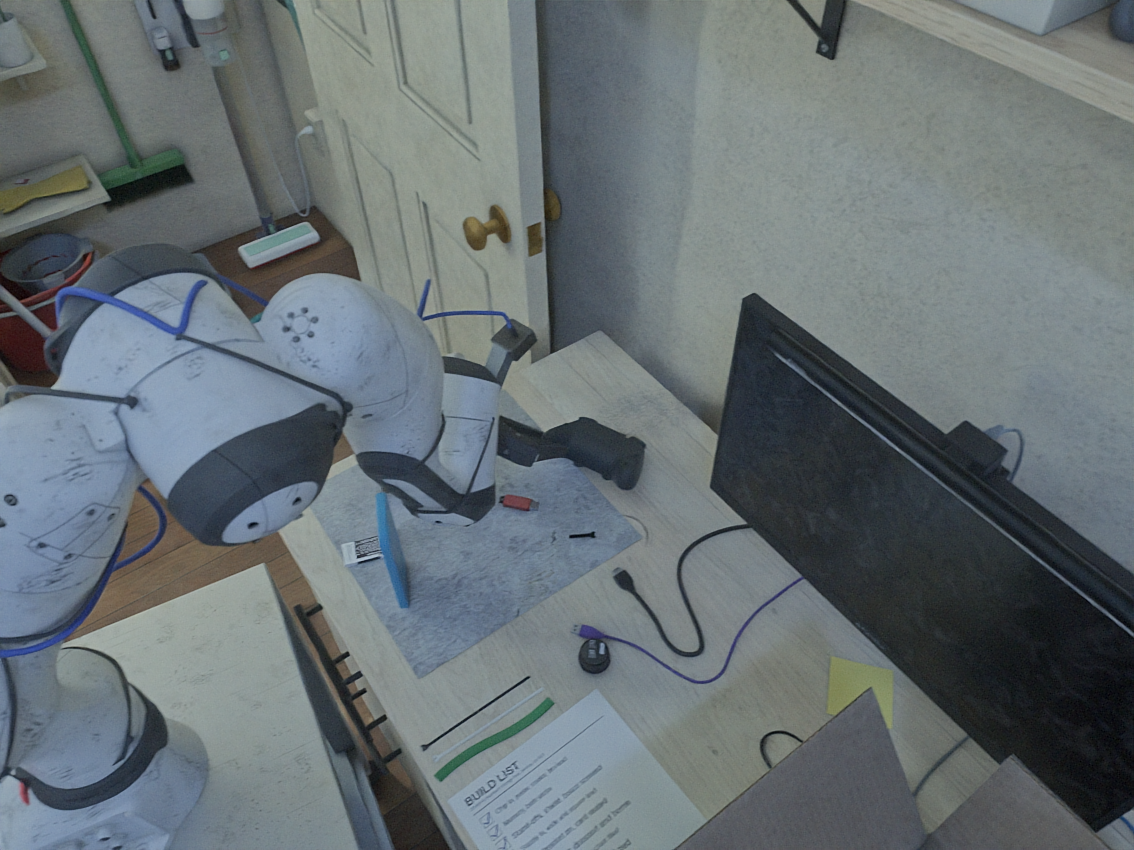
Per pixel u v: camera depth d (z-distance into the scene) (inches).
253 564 80.11
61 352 21.64
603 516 47.69
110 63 93.38
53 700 27.32
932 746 38.83
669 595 44.33
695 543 46.17
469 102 49.41
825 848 29.56
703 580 44.90
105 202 101.17
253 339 22.36
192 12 86.13
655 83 46.54
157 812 34.48
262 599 43.19
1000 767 27.28
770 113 40.52
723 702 40.43
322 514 48.09
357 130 68.48
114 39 92.17
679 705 40.37
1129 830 36.21
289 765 37.57
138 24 92.67
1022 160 31.16
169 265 22.03
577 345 57.10
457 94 49.75
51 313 93.39
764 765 38.42
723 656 42.00
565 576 45.14
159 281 21.72
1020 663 30.54
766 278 46.22
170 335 20.97
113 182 98.69
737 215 45.86
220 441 20.43
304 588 78.30
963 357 37.53
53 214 89.34
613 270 59.38
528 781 38.11
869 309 40.94
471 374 35.96
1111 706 27.83
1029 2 20.58
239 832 35.71
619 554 46.06
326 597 44.57
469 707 40.47
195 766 36.76
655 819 36.93
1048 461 36.22
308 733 38.52
